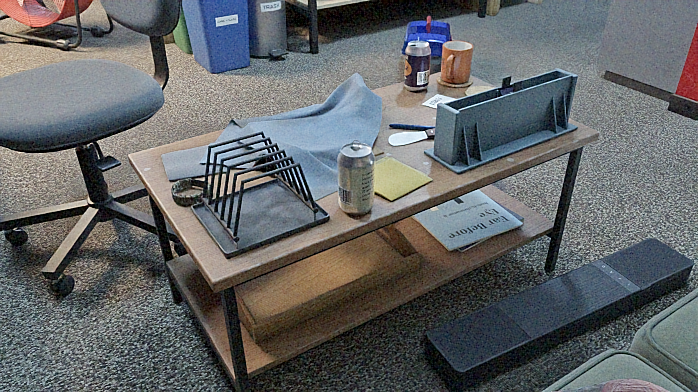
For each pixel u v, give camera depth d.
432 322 1.387
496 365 1.224
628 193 1.866
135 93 1.403
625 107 2.436
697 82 2.279
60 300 1.462
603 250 1.617
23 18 3.144
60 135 1.272
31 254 1.622
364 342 1.335
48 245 1.657
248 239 0.974
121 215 1.601
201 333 1.362
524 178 1.951
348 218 1.029
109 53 3.080
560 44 3.147
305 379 1.246
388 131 1.323
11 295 1.479
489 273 1.537
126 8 1.488
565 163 2.036
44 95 1.411
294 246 0.962
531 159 1.212
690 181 1.926
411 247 1.330
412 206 1.067
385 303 1.244
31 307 1.442
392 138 1.270
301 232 0.995
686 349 0.765
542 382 1.234
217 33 2.711
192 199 1.061
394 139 1.269
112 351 1.318
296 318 1.180
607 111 2.404
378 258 1.360
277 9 2.887
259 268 0.926
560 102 1.294
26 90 1.435
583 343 1.327
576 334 1.331
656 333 0.797
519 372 1.258
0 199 1.866
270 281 1.294
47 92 1.427
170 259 1.378
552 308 1.329
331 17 3.633
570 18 3.572
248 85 2.680
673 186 1.900
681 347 0.769
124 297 1.470
